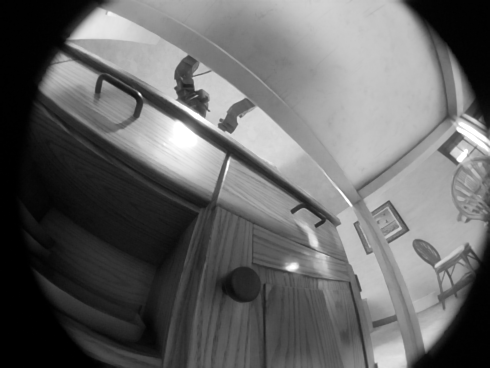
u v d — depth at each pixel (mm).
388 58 165
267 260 169
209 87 1503
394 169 318
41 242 81
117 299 233
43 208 167
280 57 198
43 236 85
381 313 1332
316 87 228
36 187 133
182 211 179
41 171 127
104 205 181
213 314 93
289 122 241
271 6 138
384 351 455
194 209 178
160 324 102
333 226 428
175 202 168
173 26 131
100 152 122
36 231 70
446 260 646
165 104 221
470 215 402
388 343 551
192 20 148
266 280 154
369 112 246
